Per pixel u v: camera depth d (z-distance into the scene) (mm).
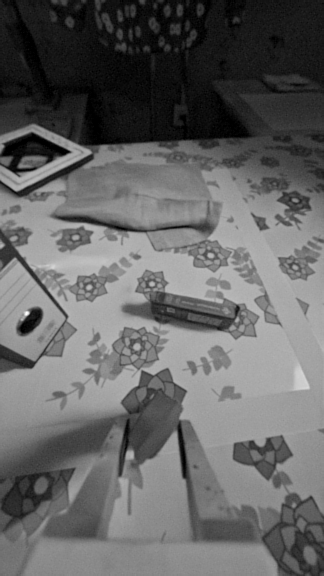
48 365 259
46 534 76
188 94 957
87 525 79
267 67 1017
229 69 1010
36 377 251
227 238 380
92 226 398
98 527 79
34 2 794
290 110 792
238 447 214
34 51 723
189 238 376
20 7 800
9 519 186
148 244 372
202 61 977
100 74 978
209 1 654
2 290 179
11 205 433
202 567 60
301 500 193
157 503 192
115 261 350
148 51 695
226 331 283
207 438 218
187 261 350
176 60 966
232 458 210
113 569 59
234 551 64
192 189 456
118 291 318
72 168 496
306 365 258
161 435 128
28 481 200
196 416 229
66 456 210
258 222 404
